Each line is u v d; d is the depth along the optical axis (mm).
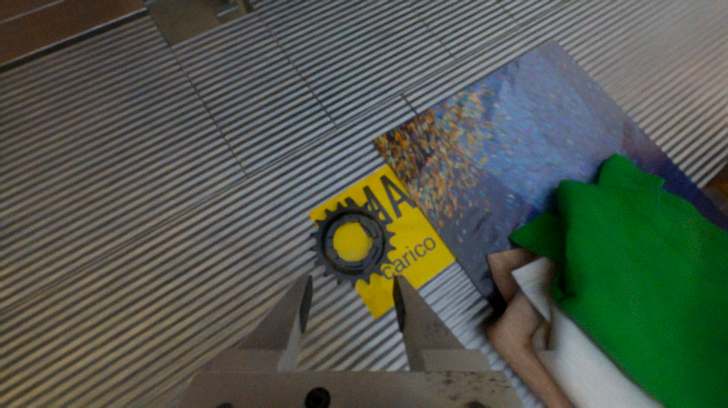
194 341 202
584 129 268
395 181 244
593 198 230
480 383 85
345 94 265
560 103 275
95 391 190
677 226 227
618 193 232
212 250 220
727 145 277
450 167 249
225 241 222
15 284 204
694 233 237
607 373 173
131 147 238
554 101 275
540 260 207
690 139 276
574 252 190
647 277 207
